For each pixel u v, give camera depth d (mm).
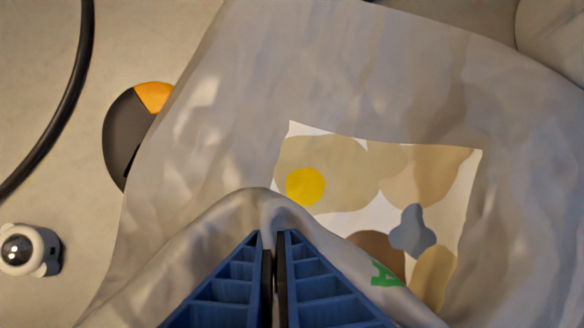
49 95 167
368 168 145
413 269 130
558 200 121
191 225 114
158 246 146
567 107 144
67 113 166
